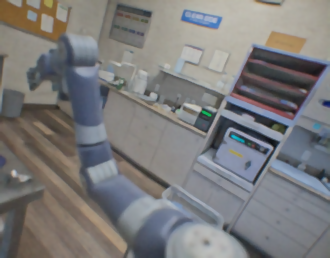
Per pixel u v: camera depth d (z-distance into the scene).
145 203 0.313
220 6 2.385
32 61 2.725
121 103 2.536
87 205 1.630
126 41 3.145
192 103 2.674
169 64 2.810
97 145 0.424
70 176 1.891
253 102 1.805
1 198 0.469
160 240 0.236
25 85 2.792
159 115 2.258
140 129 2.416
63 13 2.764
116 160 2.518
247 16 2.245
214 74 2.497
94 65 0.396
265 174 1.763
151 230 0.250
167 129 2.221
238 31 2.307
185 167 2.147
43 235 1.264
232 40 2.350
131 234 0.277
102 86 3.262
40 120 2.771
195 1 2.536
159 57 2.883
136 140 2.464
